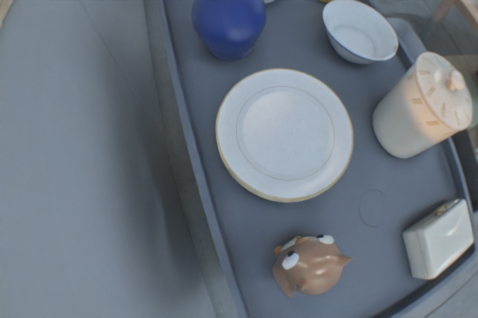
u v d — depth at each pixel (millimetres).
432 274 296
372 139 412
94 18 515
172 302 571
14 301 130
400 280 349
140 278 445
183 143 1281
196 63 446
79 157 356
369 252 364
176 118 1315
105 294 298
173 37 462
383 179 394
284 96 401
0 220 152
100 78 520
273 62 447
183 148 1275
